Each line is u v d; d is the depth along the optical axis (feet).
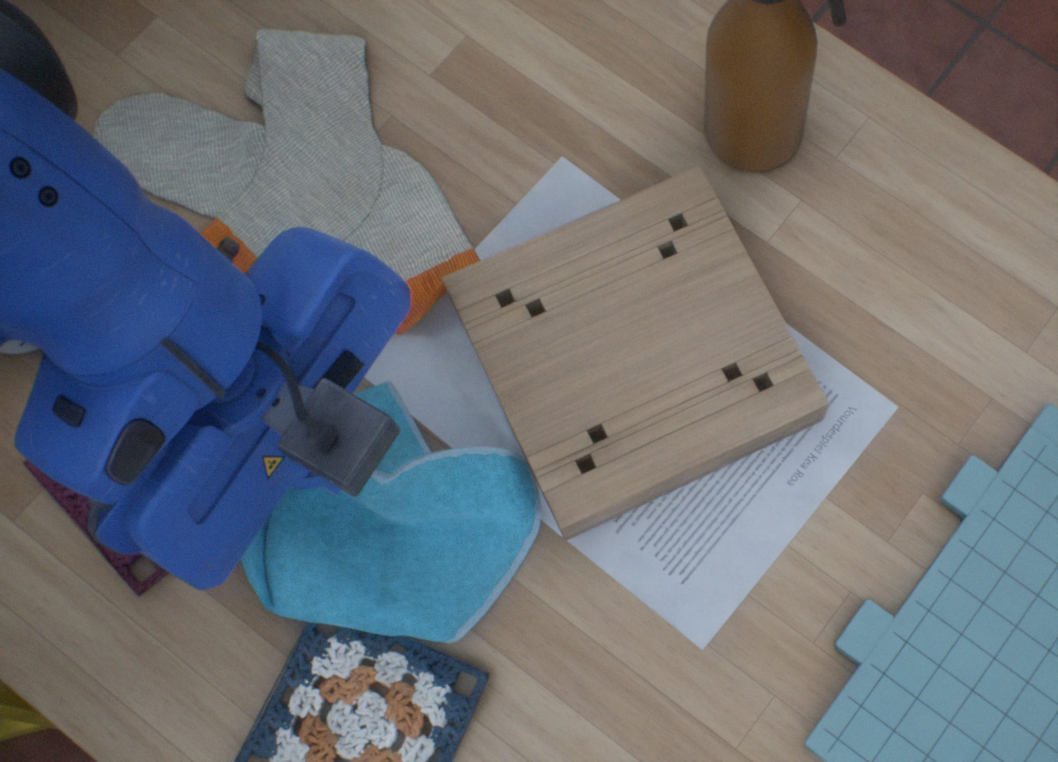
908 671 2.661
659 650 2.703
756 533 2.775
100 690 2.659
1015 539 2.742
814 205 2.994
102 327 1.837
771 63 2.634
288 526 2.670
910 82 6.250
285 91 2.989
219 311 1.962
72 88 2.051
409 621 2.645
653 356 2.762
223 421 2.158
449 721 2.655
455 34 3.101
